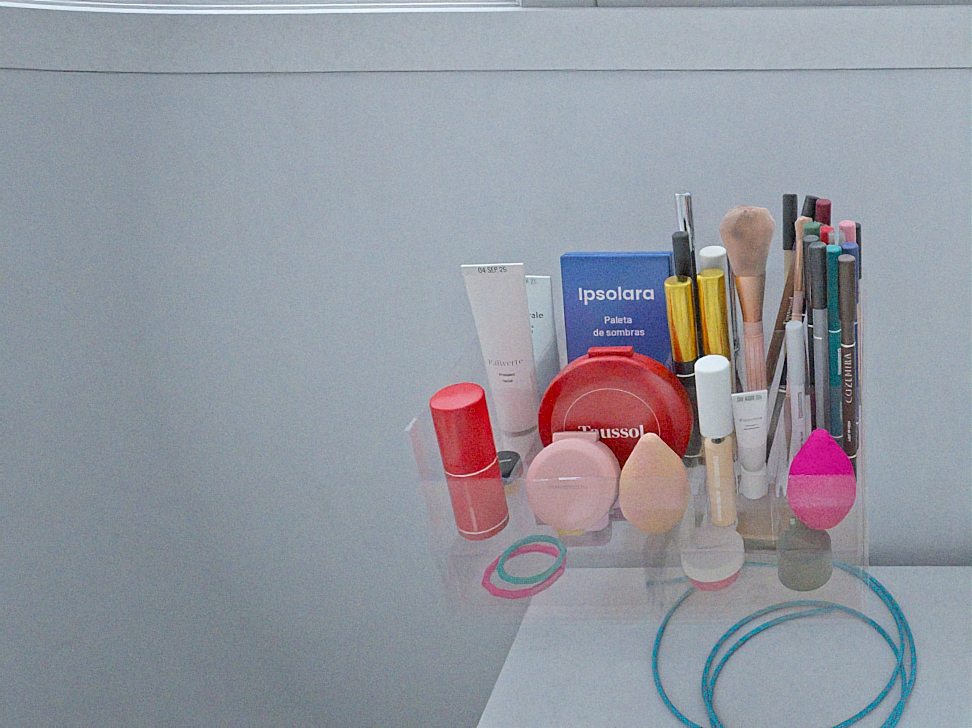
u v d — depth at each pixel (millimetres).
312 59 655
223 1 739
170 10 652
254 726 921
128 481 806
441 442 490
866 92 665
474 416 487
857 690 685
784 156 685
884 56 650
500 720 665
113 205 705
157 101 673
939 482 801
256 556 839
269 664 890
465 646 880
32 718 903
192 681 896
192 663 888
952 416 774
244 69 659
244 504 816
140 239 716
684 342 532
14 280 731
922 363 754
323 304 737
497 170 692
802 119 674
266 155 689
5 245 719
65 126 682
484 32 647
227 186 698
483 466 499
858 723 660
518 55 653
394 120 677
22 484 805
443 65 656
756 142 681
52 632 867
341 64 657
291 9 705
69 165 693
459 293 732
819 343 514
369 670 893
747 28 644
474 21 644
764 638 729
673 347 535
